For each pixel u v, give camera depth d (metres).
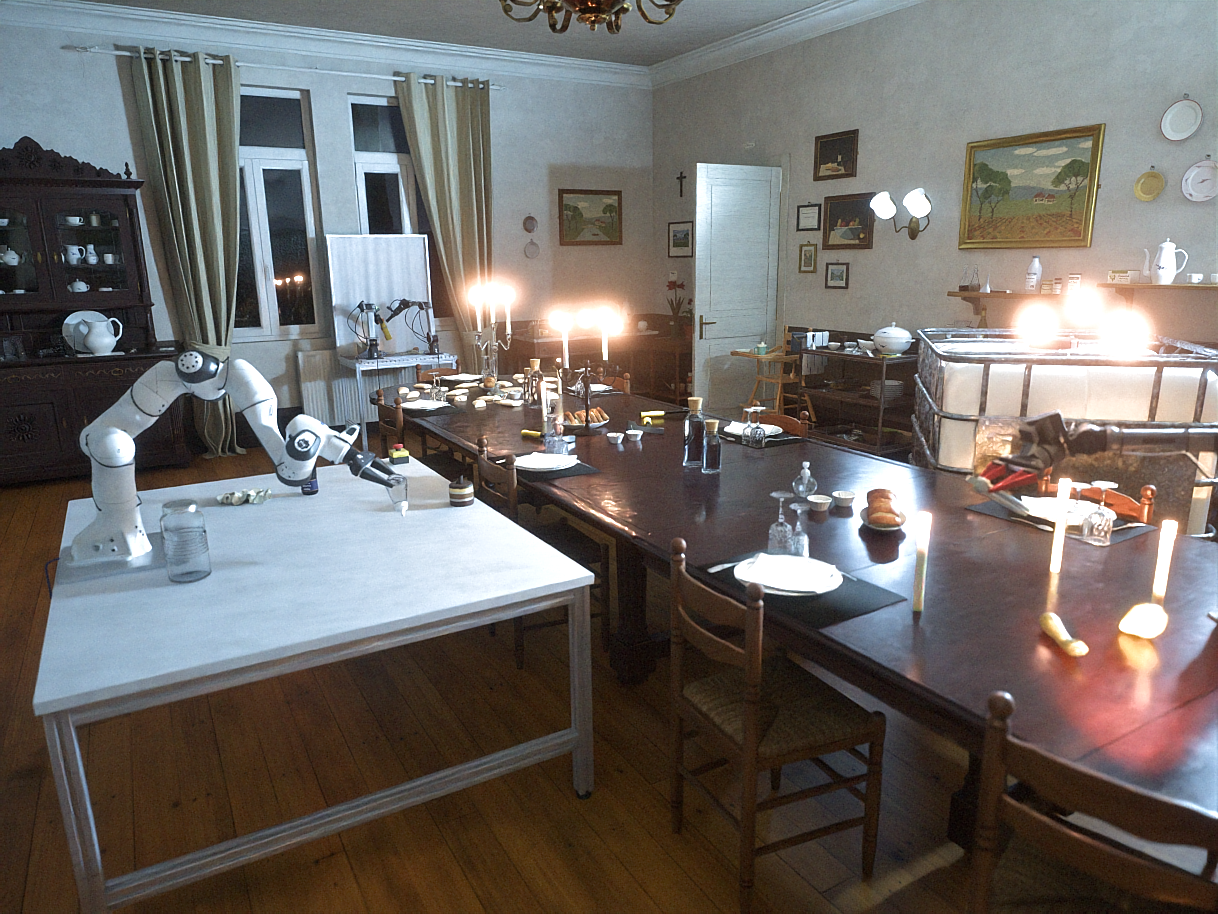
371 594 2.186
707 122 7.749
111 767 2.661
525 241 8.080
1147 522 2.531
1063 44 4.839
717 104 7.590
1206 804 1.244
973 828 2.093
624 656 3.053
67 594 2.217
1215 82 4.212
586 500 2.839
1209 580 2.079
